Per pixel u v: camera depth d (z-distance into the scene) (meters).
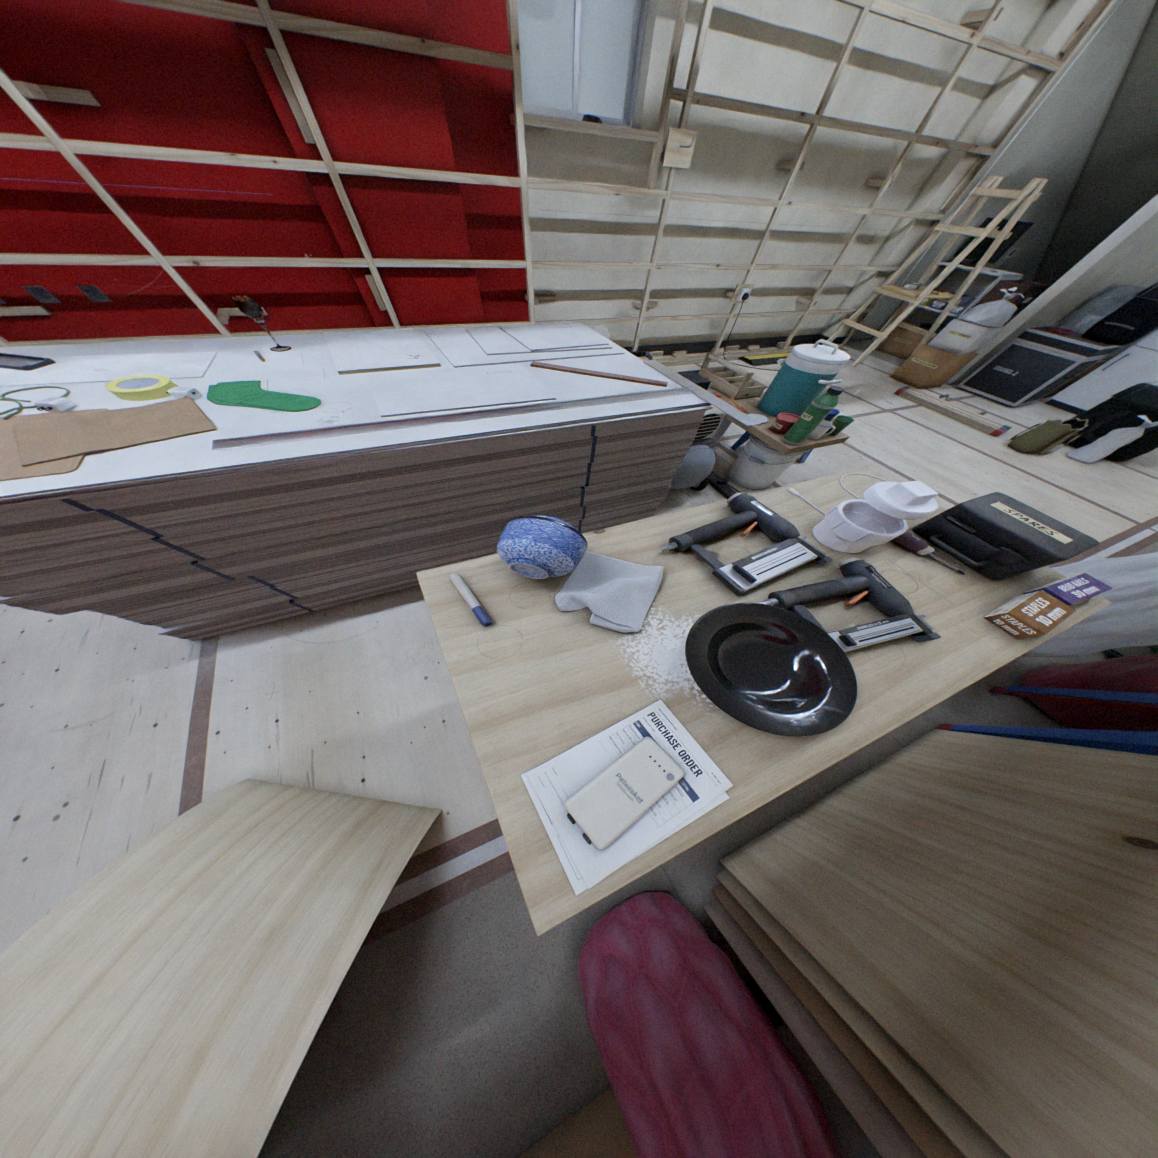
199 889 0.615
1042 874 0.547
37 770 0.865
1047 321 2.729
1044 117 2.425
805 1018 0.511
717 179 2.088
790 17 1.625
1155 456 2.461
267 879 0.642
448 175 1.590
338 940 0.576
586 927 0.753
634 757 0.397
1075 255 3.509
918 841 0.691
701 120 1.833
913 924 0.542
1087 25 1.951
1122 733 0.781
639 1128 0.426
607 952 0.649
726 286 2.732
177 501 0.669
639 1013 0.525
